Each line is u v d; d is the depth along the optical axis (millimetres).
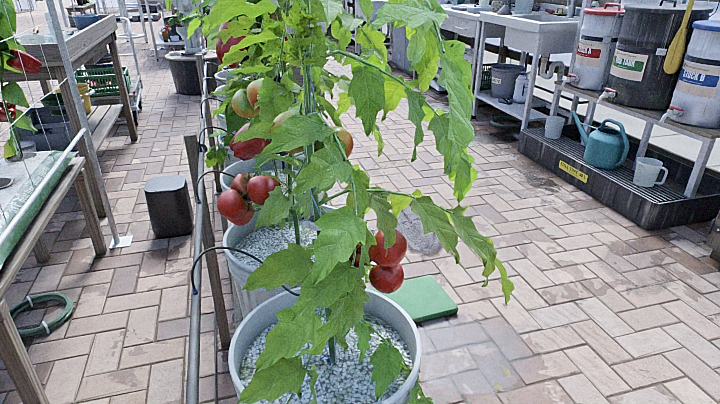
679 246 2303
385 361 663
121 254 2252
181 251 2273
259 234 1091
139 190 2886
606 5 2955
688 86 2350
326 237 420
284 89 731
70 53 2235
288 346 539
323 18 543
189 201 2410
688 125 2391
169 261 2199
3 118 1787
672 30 2444
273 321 823
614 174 2682
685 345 1712
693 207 2439
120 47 7691
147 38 8051
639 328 1791
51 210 1684
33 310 1891
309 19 464
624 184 2554
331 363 742
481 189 2881
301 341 547
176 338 1753
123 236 2396
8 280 1321
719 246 2113
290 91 727
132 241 2355
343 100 993
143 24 7921
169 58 4741
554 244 2322
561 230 2443
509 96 3897
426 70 618
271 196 840
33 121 2889
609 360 1648
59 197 1774
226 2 533
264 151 457
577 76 3074
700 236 2388
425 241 2345
